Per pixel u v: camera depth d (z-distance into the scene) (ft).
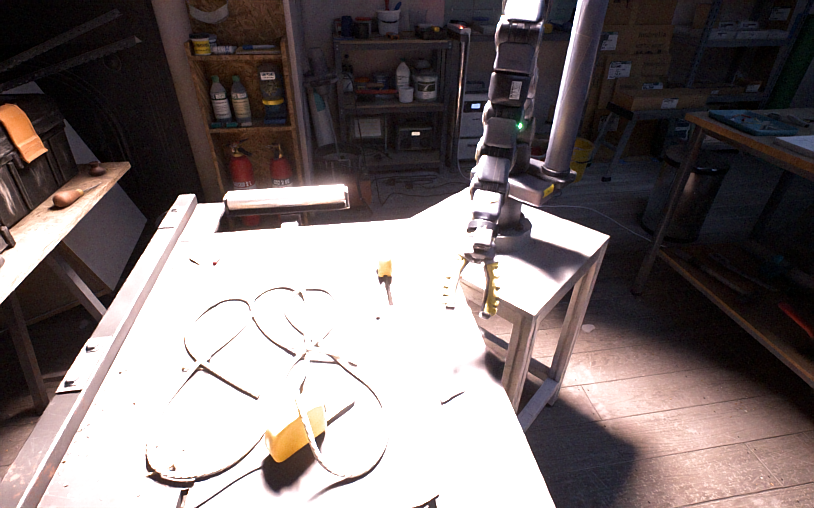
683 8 10.188
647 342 5.500
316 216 8.171
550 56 10.280
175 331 2.082
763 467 4.125
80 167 3.863
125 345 2.002
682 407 4.688
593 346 5.430
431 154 10.083
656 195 7.506
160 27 5.950
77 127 6.283
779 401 4.766
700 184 6.909
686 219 7.264
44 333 5.508
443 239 3.445
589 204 8.728
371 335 2.061
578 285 3.768
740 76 10.816
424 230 2.913
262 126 6.391
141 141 6.656
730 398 4.793
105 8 5.550
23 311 5.178
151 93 6.172
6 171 2.923
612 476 4.034
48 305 5.222
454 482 1.486
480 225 1.944
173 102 6.316
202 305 2.244
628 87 10.161
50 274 5.024
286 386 1.805
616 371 5.095
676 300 6.211
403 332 2.095
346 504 1.411
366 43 8.174
